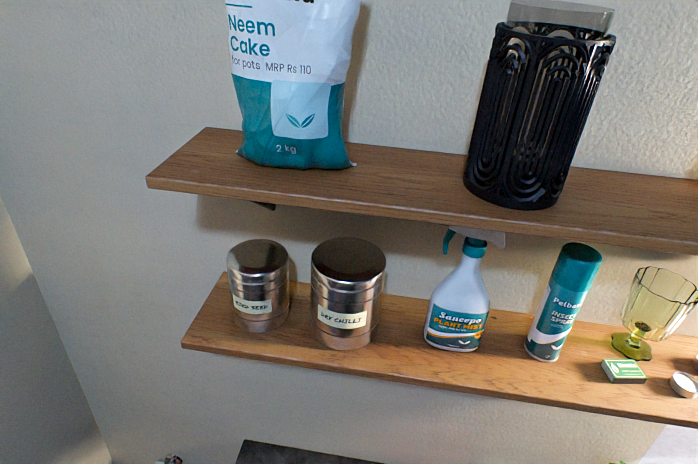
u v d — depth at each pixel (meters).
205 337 0.720
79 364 1.109
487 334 0.761
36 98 0.727
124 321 0.995
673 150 0.624
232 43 0.521
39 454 1.039
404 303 0.816
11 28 0.669
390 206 0.523
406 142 0.675
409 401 1.000
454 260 0.778
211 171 0.572
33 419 1.006
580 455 1.014
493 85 0.496
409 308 0.805
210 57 0.649
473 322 0.683
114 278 0.926
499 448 1.044
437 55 0.603
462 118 0.643
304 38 0.495
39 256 0.923
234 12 0.499
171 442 1.245
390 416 1.039
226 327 0.741
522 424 0.986
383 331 0.753
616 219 0.525
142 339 1.020
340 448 1.139
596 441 0.980
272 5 0.483
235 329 0.738
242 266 0.678
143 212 0.821
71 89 0.709
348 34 0.503
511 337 0.758
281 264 0.691
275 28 0.496
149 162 0.761
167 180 0.548
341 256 0.680
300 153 0.568
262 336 0.728
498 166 0.516
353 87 0.642
